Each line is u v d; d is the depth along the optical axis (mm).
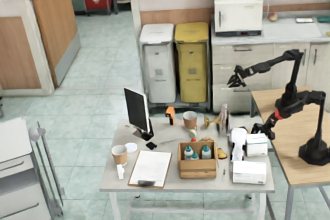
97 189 3571
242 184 2462
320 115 2460
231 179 2503
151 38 3926
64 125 4380
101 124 4342
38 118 4525
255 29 3762
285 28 3877
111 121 4372
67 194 3550
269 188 2420
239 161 2505
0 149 2736
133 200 3434
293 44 3741
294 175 2510
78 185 3629
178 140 2846
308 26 3873
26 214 2945
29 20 4377
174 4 4144
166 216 3268
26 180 2862
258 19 3706
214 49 3835
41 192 2902
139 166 2656
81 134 4228
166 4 4151
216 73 3976
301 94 3116
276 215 3191
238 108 4180
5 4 4299
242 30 3779
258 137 2630
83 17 6826
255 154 2644
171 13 4191
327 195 3314
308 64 3839
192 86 4207
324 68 3848
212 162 2449
